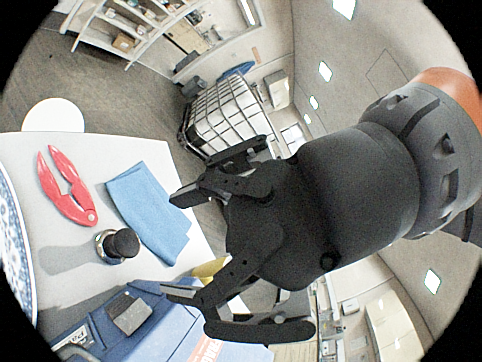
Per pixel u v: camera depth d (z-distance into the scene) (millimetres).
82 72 545
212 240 1654
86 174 157
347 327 1106
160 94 1771
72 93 490
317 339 968
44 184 70
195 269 286
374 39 517
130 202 228
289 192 77
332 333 1034
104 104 850
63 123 228
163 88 1890
